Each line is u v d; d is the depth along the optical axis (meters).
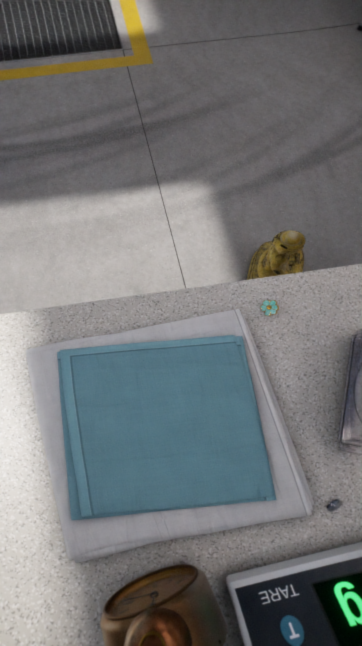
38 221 1.723
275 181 1.796
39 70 1.984
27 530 0.569
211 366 0.610
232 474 0.566
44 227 1.715
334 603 0.499
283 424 0.605
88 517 0.549
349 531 0.572
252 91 1.954
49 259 1.669
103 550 0.547
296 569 0.524
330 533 0.571
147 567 0.556
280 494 0.567
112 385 0.599
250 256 1.682
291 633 0.484
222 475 0.566
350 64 2.016
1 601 0.544
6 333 0.658
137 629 0.426
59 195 1.764
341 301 0.680
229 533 0.570
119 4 2.128
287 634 0.484
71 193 1.767
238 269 1.663
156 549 0.563
